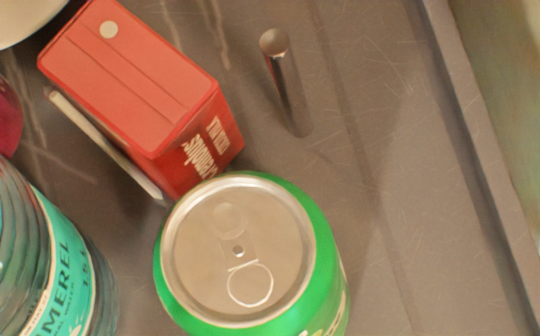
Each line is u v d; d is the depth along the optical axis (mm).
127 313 608
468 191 606
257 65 631
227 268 487
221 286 485
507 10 732
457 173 609
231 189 496
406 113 618
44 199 520
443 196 607
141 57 546
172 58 545
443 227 603
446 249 601
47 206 513
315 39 631
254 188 495
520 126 809
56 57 550
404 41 627
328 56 628
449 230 602
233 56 633
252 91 628
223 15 639
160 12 643
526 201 880
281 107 570
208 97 541
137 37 549
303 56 630
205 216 492
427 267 599
